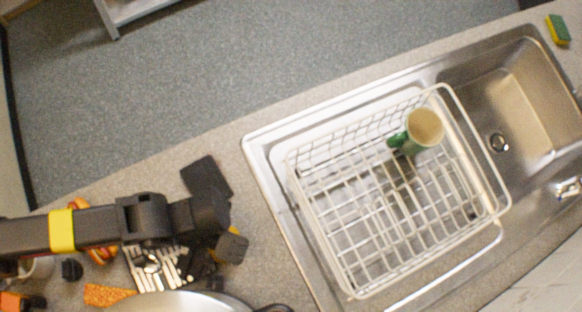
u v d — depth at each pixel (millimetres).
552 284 668
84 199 825
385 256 836
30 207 1595
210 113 1874
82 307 757
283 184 870
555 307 561
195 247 668
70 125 1813
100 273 783
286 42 2010
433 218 869
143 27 1991
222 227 584
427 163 903
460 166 909
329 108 920
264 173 868
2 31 1871
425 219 841
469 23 2146
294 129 900
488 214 879
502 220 871
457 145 920
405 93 953
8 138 1616
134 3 1860
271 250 825
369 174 889
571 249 777
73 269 746
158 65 1930
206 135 886
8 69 1842
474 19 2159
